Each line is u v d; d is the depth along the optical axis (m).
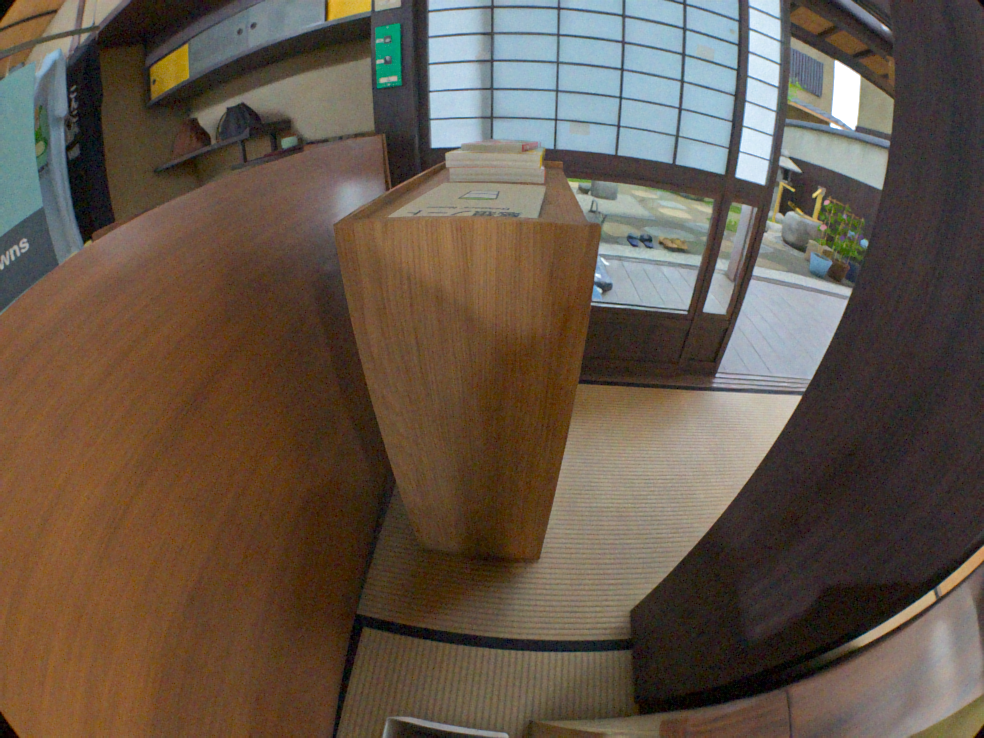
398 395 0.535
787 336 1.694
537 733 0.394
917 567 0.108
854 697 0.051
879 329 0.190
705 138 0.862
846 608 0.166
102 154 0.543
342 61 1.445
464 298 0.430
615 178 0.973
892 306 0.173
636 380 1.382
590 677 0.591
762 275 2.417
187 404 0.301
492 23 0.724
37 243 0.135
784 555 0.279
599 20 0.696
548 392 0.504
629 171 0.950
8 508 0.069
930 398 0.132
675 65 0.742
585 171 0.969
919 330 0.145
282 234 0.468
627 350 1.341
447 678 0.596
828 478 0.240
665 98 0.813
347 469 0.740
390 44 0.737
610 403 1.287
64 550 0.116
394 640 0.659
